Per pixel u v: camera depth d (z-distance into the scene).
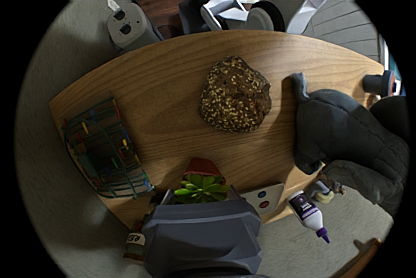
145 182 0.195
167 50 0.139
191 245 0.066
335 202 0.340
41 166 0.105
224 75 0.137
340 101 0.112
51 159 0.132
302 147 0.179
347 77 0.175
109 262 0.175
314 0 0.128
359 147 0.092
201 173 0.158
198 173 0.157
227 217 0.093
